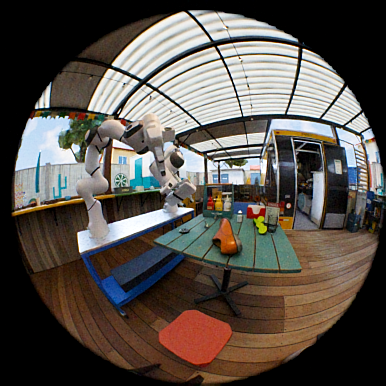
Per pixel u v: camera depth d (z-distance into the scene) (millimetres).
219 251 425
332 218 1119
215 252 420
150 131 264
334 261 436
